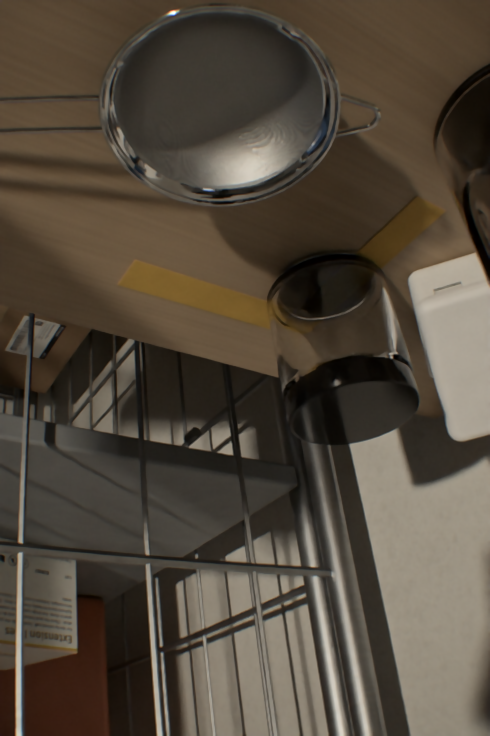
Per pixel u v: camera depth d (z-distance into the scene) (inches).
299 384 11.34
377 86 9.33
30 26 7.90
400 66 9.08
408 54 8.92
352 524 21.50
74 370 47.66
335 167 10.58
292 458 20.65
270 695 15.11
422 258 12.78
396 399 11.46
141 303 12.91
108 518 20.20
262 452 26.49
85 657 25.97
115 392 34.45
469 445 18.35
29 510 18.98
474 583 17.20
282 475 19.66
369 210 11.50
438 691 17.30
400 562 19.48
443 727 16.87
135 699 30.74
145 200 10.69
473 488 17.92
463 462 18.39
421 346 15.51
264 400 27.13
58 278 12.00
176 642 24.40
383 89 9.39
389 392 11.21
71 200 10.47
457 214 11.83
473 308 12.17
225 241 11.74
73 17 7.89
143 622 31.62
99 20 7.98
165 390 34.77
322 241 12.05
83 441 16.37
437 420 19.50
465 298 12.12
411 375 11.40
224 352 14.71
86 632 26.54
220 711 25.09
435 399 17.89
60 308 12.72
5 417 15.46
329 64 7.92
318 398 11.08
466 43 8.84
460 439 13.32
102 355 43.55
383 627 19.44
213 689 25.78
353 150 10.32
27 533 20.55
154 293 12.68
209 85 9.01
